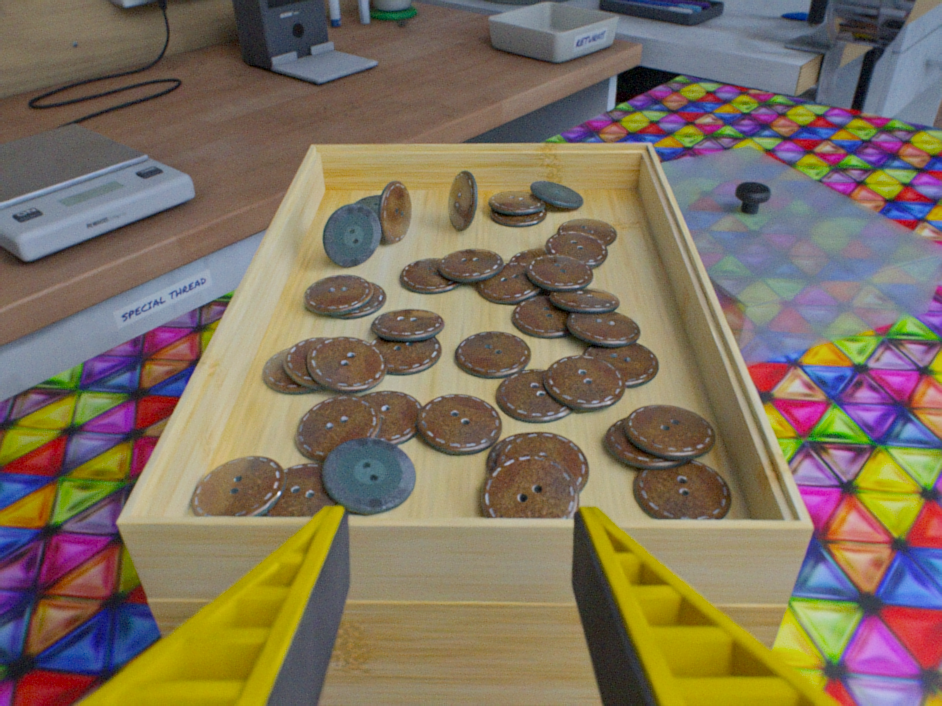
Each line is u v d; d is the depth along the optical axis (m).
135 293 0.641
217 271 0.695
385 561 0.203
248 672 0.111
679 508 0.224
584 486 0.230
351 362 0.274
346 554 0.158
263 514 0.225
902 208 0.673
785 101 0.899
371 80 0.965
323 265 0.347
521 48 1.032
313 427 0.252
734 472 0.240
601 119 0.858
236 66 1.021
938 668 0.325
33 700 0.319
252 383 0.279
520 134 1.265
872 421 0.451
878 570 0.366
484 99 0.902
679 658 0.112
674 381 0.277
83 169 0.664
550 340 0.298
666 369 0.283
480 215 0.385
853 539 0.381
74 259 0.608
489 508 0.222
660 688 0.099
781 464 0.210
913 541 0.380
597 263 0.338
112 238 0.635
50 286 0.575
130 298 0.639
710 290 0.282
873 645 0.334
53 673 0.329
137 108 0.892
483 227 0.375
